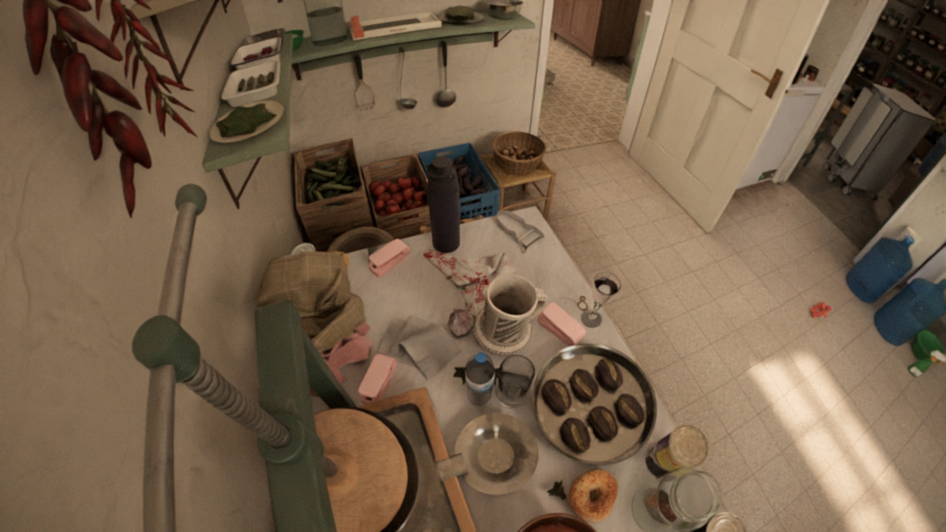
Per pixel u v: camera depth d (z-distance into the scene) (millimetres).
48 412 218
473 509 615
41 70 263
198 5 764
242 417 245
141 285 413
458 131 2121
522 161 1909
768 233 2275
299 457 309
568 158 2693
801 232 2295
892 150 2218
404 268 952
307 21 1415
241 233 877
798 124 2185
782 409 1524
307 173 1923
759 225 2321
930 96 2762
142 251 432
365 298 895
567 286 924
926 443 1314
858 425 1428
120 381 325
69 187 302
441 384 767
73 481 219
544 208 2242
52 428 217
